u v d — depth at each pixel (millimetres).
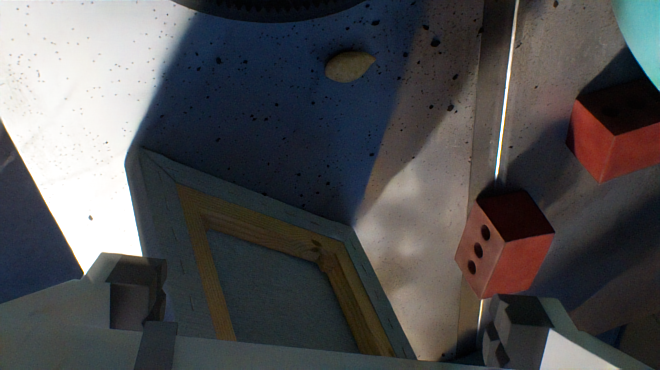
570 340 147
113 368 106
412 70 491
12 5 372
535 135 580
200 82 442
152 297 154
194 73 436
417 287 673
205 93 448
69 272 1666
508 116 553
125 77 422
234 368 109
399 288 665
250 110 469
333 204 557
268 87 461
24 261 1599
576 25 512
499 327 163
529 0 482
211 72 439
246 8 408
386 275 644
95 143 447
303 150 508
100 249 509
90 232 495
